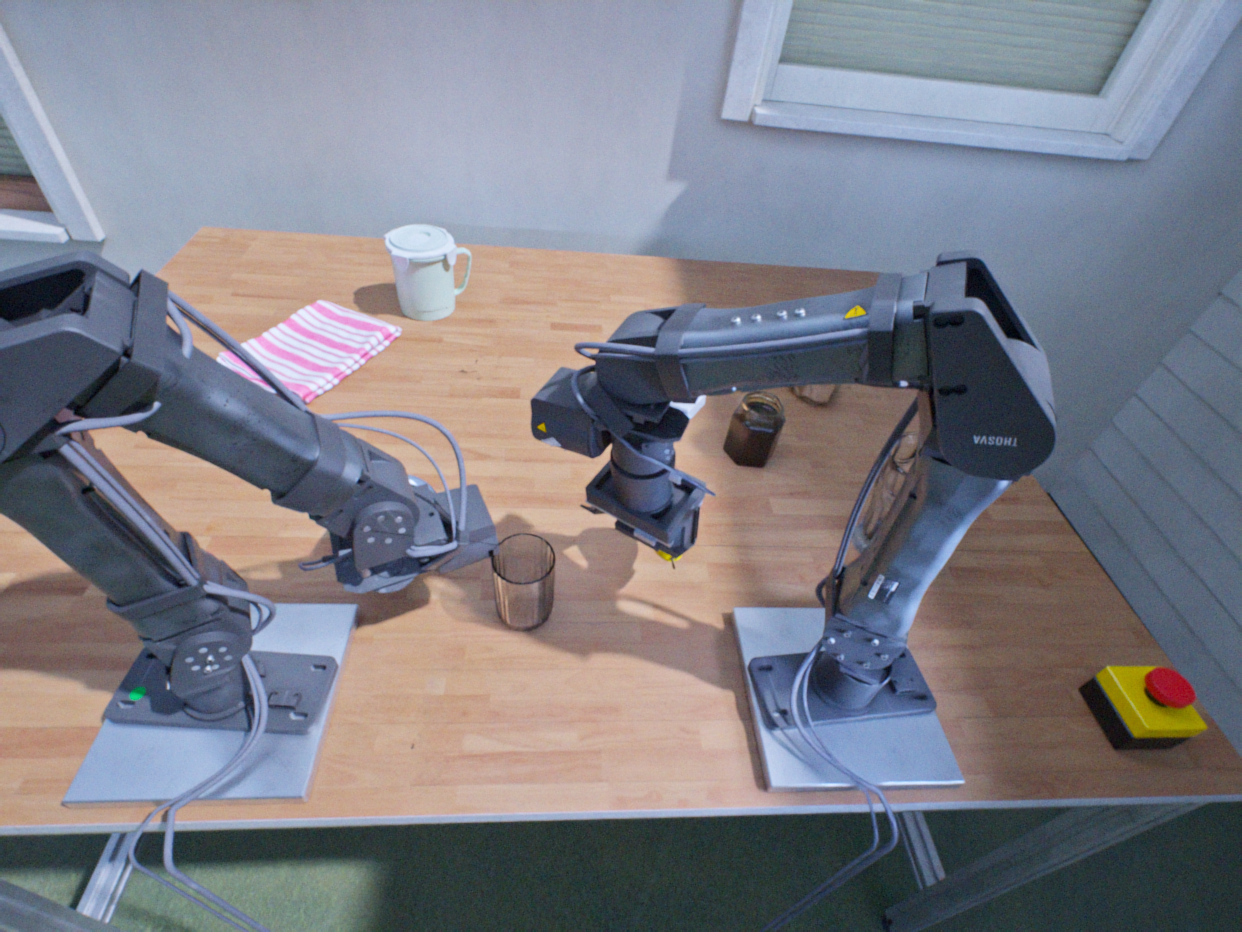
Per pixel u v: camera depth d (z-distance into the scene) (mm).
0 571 684
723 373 447
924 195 1473
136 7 1177
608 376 500
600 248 1540
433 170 1399
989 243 1563
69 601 667
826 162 1414
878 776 599
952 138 1342
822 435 989
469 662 660
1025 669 719
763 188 1450
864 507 883
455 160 1386
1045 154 1417
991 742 652
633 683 661
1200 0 1222
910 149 1400
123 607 446
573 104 1315
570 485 859
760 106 1327
